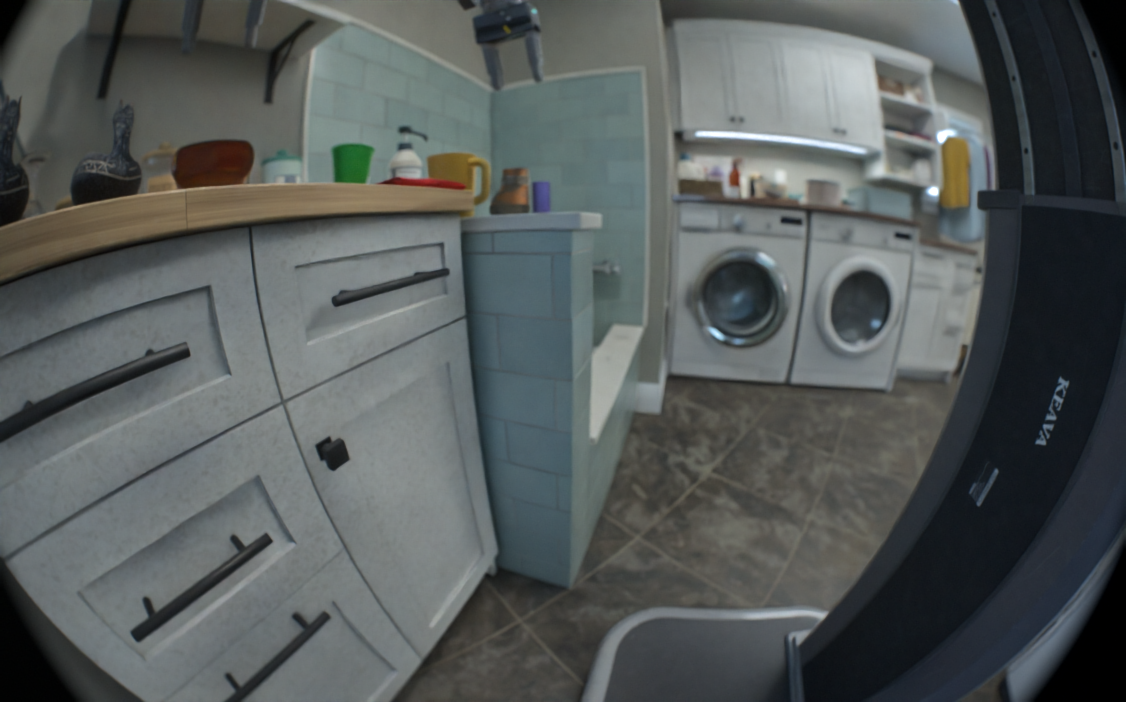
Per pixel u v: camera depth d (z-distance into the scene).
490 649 0.530
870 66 1.268
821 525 0.753
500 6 0.387
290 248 0.268
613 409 0.969
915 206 1.611
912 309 1.385
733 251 1.537
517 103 1.406
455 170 0.569
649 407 1.547
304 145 0.659
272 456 0.249
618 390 0.942
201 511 0.169
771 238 1.534
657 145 1.269
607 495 1.047
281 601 0.217
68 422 0.064
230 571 0.159
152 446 0.134
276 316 0.260
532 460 0.624
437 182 0.442
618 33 1.177
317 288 0.311
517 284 0.542
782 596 0.568
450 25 1.075
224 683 0.100
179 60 0.290
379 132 0.889
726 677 0.285
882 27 1.107
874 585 0.202
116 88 0.179
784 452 1.142
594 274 1.491
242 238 0.218
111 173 0.101
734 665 0.302
